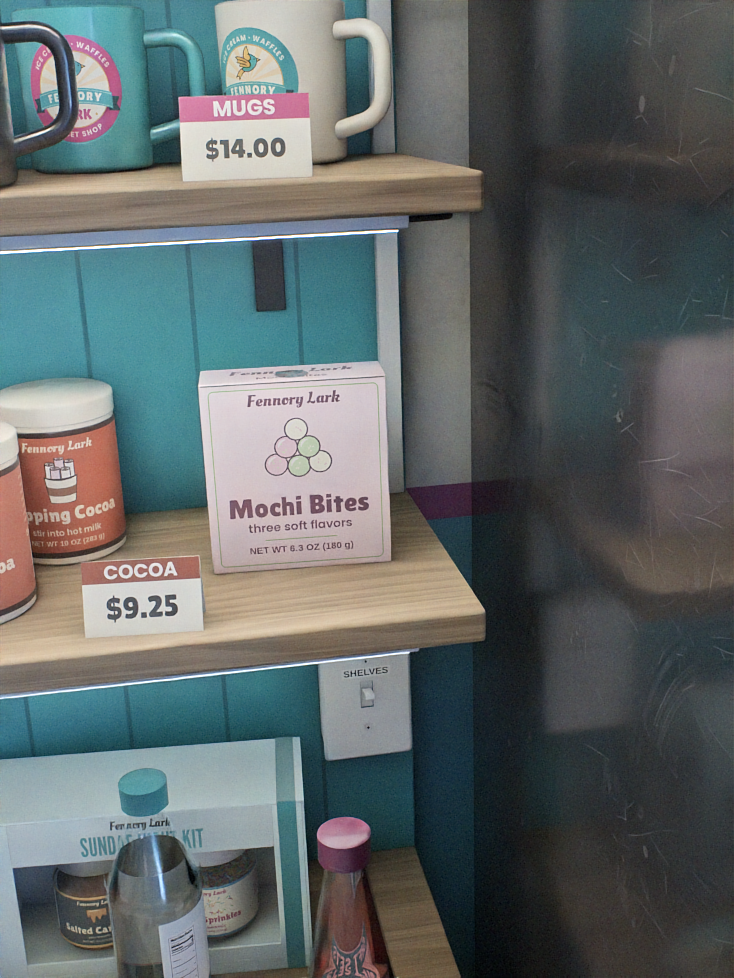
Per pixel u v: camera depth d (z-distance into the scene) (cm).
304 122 63.0
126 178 67.0
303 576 77.1
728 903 52.5
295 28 69.8
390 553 78.7
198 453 89.7
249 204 61.3
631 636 61.4
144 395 87.6
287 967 90.3
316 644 69.9
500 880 95.1
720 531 50.0
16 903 86.4
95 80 70.7
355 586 75.2
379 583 75.5
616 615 63.3
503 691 88.7
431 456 96.2
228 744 93.5
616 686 64.3
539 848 82.6
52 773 90.3
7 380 85.5
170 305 85.9
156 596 69.5
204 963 80.9
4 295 83.6
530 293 73.4
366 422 75.7
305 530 77.6
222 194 60.9
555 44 64.9
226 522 76.8
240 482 76.0
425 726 104.0
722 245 47.5
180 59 80.9
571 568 70.2
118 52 71.0
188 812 85.2
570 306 66.3
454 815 107.4
